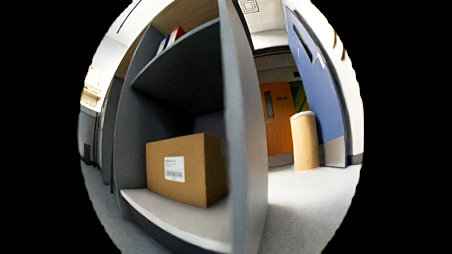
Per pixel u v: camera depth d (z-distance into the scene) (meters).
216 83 0.479
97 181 0.469
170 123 0.625
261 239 0.262
